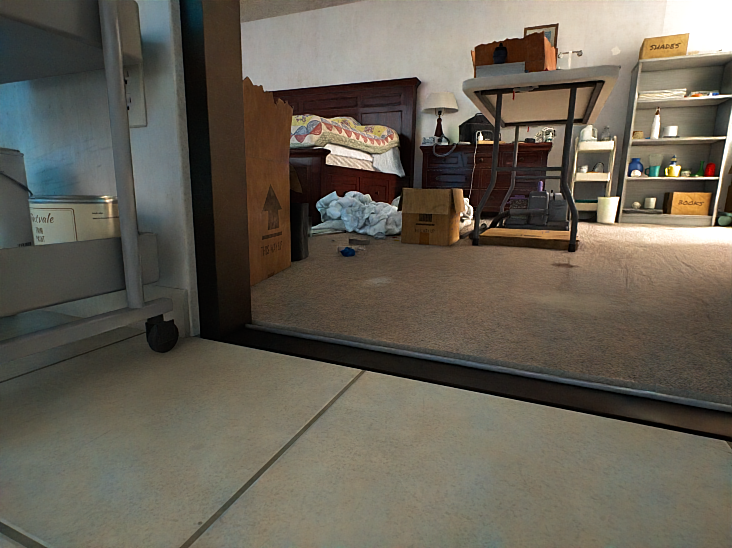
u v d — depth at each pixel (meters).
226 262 0.694
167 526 0.304
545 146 3.751
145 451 0.390
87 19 0.496
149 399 0.487
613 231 2.926
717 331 0.769
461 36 4.449
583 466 0.378
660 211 3.718
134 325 0.735
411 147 4.701
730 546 0.294
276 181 1.187
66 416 0.448
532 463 0.382
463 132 4.134
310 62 5.184
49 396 0.490
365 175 3.592
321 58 5.117
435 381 0.555
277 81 5.410
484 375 0.572
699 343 0.704
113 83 0.513
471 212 3.538
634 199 4.056
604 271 1.364
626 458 0.391
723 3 3.584
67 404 0.473
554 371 0.591
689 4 3.673
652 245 2.117
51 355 0.610
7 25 0.448
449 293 1.030
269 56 5.395
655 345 0.691
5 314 0.446
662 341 0.711
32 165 0.789
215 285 0.681
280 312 0.846
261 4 4.926
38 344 0.457
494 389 0.532
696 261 1.609
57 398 0.486
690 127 3.792
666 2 3.732
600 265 1.481
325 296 0.981
